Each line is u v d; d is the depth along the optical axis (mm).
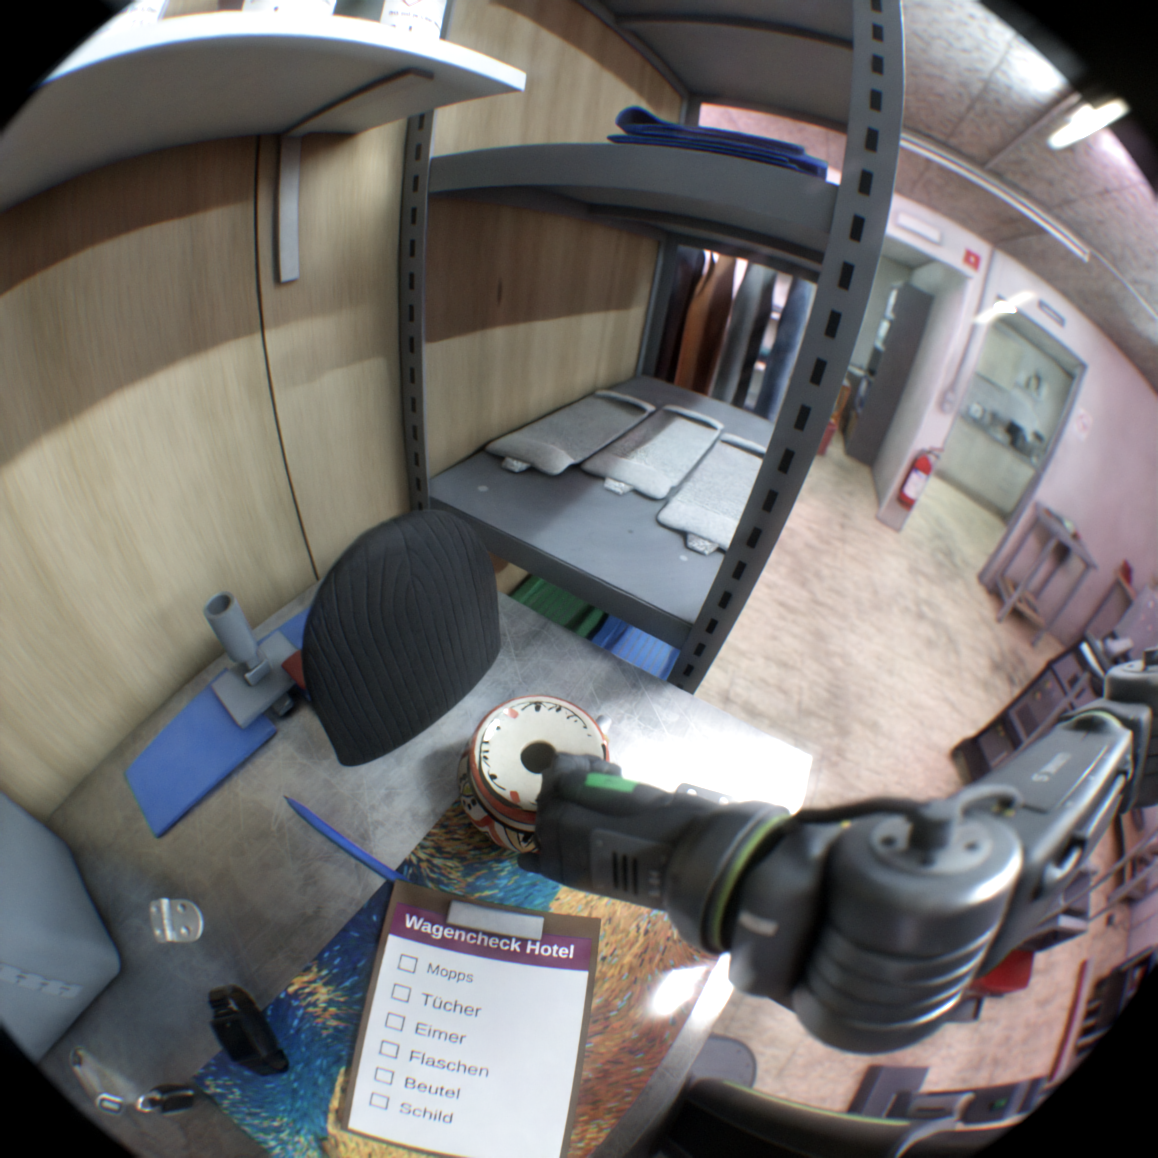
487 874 293
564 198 523
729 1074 446
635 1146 320
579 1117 141
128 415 221
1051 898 50
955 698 1551
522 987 221
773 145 214
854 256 193
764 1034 641
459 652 367
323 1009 182
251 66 66
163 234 165
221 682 351
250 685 351
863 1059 481
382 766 350
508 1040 187
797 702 1517
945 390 1967
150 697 323
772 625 1819
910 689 1588
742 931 100
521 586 1045
